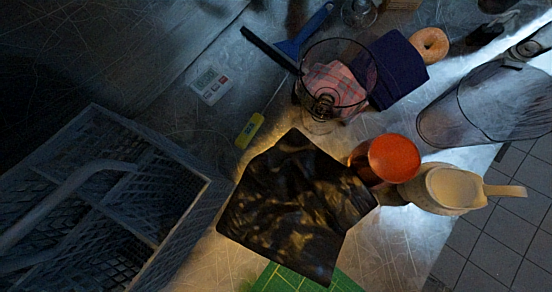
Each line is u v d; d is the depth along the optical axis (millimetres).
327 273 359
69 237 259
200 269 365
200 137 421
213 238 377
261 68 460
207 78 433
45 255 247
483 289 1183
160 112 433
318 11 469
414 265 371
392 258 372
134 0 312
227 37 478
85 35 293
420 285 364
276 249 367
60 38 279
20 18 252
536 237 1249
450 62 466
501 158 1347
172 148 327
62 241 257
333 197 326
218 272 364
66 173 299
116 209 279
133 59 355
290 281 360
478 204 295
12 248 294
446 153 418
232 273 364
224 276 363
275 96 445
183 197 388
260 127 428
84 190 281
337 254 369
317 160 388
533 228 1259
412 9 498
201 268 366
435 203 299
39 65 280
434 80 456
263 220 374
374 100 423
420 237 381
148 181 318
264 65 462
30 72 279
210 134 423
